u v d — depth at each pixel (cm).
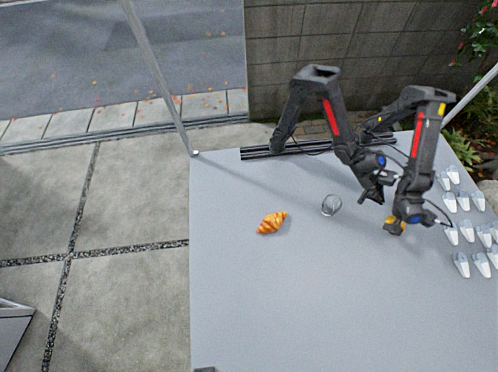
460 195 83.7
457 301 67.5
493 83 211.1
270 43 151.5
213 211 83.9
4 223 165.7
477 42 136.6
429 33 157.1
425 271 72.3
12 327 121.2
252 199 86.2
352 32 151.3
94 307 137.5
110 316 135.1
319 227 80.6
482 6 121.7
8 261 151.6
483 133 206.1
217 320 66.2
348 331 64.3
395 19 145.6
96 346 126.8
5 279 145.0
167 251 155.9
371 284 70.7
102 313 135.8
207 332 64.5
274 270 73.4
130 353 125.5
